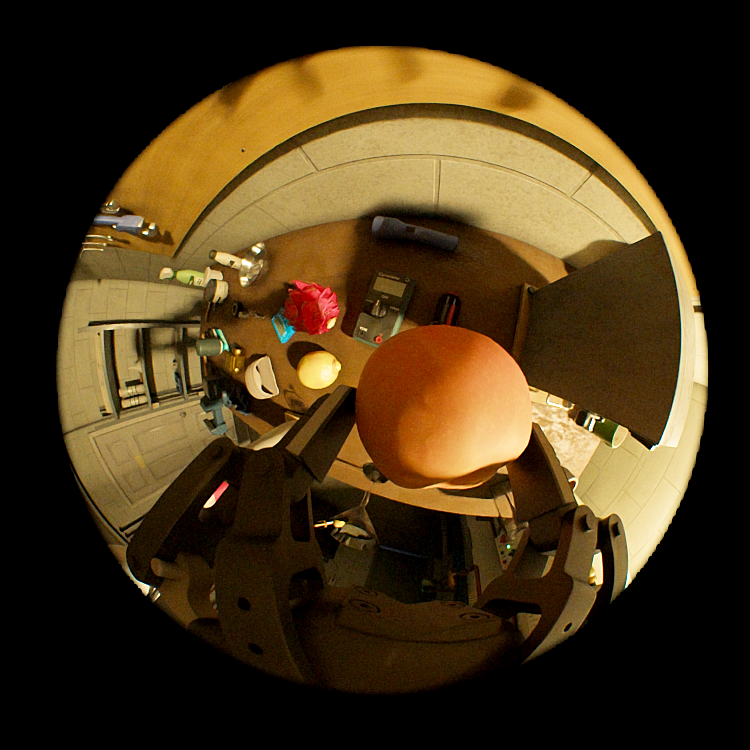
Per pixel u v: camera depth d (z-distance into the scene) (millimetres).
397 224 209
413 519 1397
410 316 269
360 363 307
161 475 533
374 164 120
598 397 66
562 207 70
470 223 204
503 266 208
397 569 1294
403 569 1298
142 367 391
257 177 109
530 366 187
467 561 507
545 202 83
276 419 405
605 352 62
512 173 72
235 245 330
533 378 175
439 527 1333
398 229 215
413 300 263
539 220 119
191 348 982
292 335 341
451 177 120
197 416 1121
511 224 161
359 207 224
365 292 283
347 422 62
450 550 1307
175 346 724
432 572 1197
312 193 180
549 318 149
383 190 174
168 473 631
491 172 86
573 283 98
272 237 326
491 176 92
